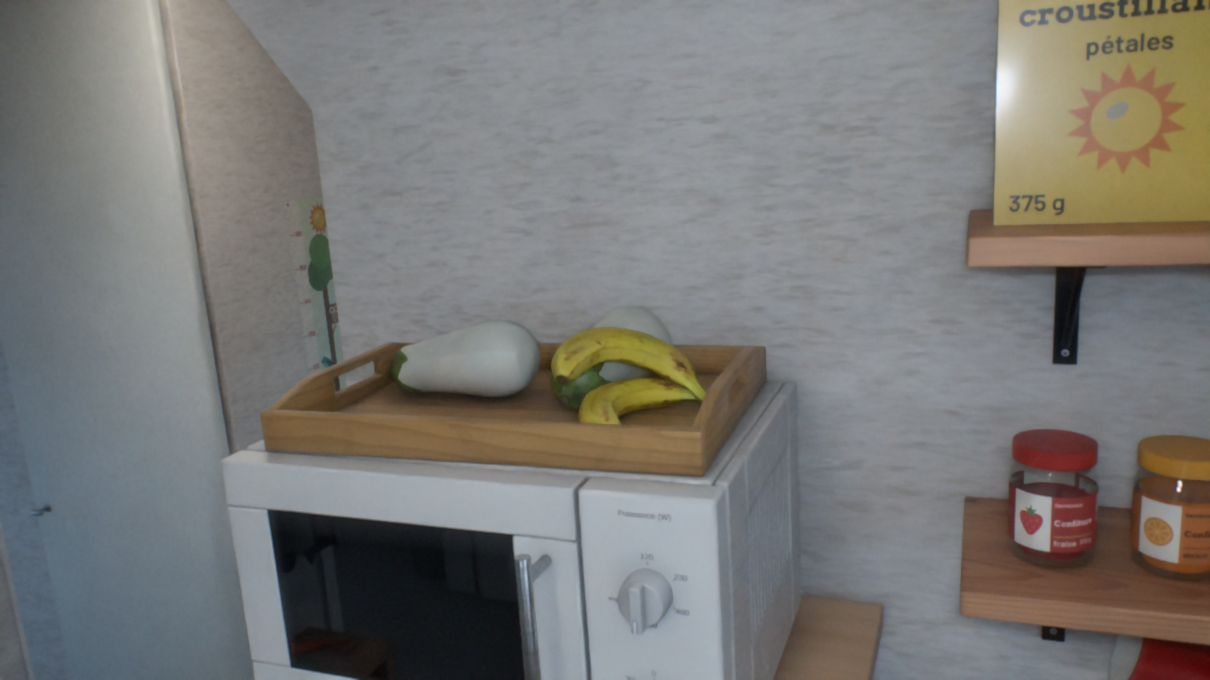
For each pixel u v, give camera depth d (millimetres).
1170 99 737
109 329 2519
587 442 739
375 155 1167
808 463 1057
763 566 834
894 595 1056
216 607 2636
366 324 1228
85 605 2772
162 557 2649
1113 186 764
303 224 2800
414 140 1143
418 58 1116
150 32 2283
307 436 826
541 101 1074
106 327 2521
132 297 2475
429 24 1102
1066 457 808
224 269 2513
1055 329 930
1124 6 734
